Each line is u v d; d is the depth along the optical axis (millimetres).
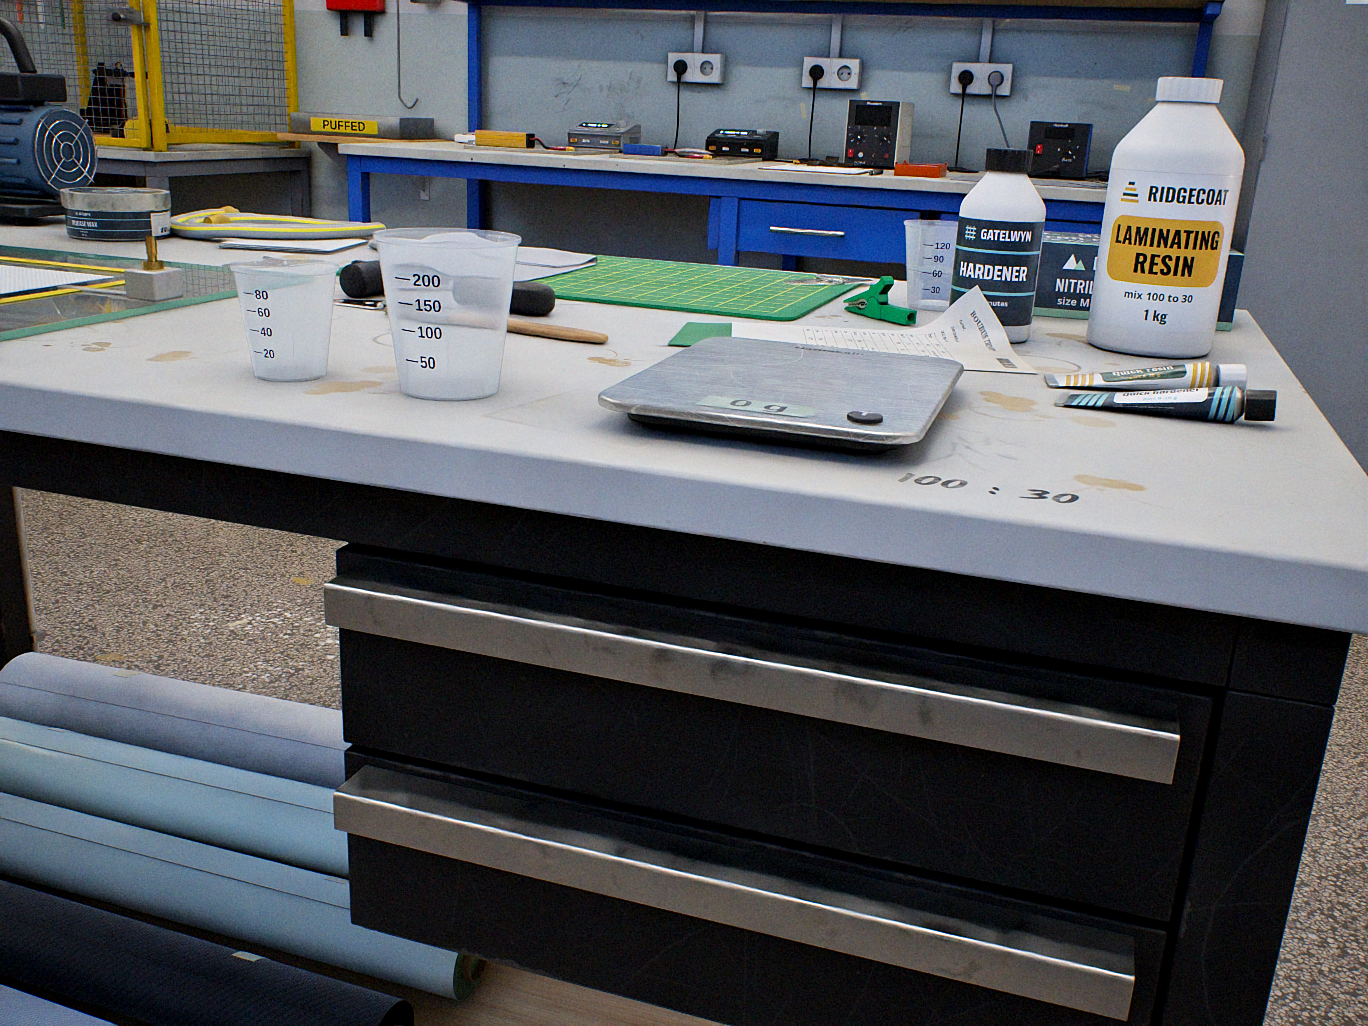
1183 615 559
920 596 596
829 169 2865
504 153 2975
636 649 614
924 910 622
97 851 1320
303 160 3881
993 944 599
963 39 3233
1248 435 710
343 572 680
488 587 669
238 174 4021
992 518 544
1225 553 517
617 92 3557
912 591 596
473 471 619
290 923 1244
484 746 701
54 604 2565
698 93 3486
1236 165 899
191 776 1438
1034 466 624
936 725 575
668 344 892
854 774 633
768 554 615
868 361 774
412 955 1205
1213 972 602
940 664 601
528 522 652
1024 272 948
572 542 647
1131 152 913
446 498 664
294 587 2711
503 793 706
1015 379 834
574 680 670
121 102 3688
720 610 637
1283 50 2569
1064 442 674
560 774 690
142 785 1441
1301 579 511
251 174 4006
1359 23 2514
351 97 3821
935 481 588
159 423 673
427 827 687
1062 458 642
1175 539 524
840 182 2727
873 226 2760
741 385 690
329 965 1272
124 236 1326
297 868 1299
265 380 729
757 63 3413
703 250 3607
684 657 607
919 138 3335
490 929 737
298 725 1509
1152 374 805
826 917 622
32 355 765
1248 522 550
